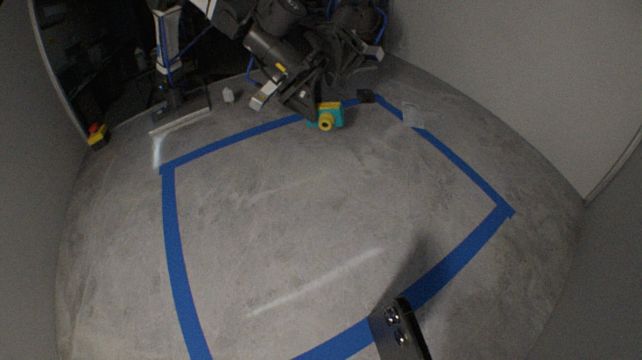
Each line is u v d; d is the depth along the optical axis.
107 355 0.174
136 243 0.315
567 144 0.423
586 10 0.168
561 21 0.265
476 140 0.531
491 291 0.280
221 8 0.268
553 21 0.289
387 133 0.522
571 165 0.428
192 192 0.396
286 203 0.387
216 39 4.873
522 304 0.256
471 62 0.633
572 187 0.436
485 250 0.328
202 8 0.282
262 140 0.495
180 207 0.372
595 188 0.348
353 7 0.333
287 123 0.538
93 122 1.958
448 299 0.280
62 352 0.129
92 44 2.299
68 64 1.415
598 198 0.325
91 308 0.215
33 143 0.215
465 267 0.311
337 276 0.308
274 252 0.328
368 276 0.308
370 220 0.369
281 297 0.285
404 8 0.747
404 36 0.838
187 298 0.269
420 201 0.395
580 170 0.399
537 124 0.505
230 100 0.580
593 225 0.283
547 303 0.246
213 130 0.524
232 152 0.469
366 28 1.820
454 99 0.682
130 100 2.720
